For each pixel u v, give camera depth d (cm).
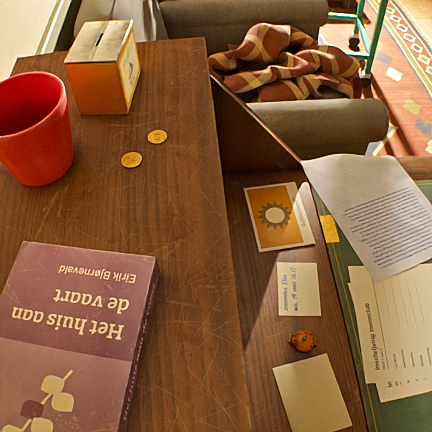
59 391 31.9
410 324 67.8
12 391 31.8
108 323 35.4
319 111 114.2
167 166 49.6
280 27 145.0
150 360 36.4
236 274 74.8
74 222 45.3
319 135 115.8
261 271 75.0
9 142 40.3
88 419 30.6
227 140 80.7
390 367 63.7
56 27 90.7
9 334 34.7
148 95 57.4
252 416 60.5
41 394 31.7
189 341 37.4
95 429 30.1
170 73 60.3
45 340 34.5
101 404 31.3
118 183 48.3
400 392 61.3
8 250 43.4
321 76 140.3
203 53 63.1
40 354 33.7
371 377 63.0
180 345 37.2
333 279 73.6
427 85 224.9
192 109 55.4
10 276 38.1
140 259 39.0
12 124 48.7
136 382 35.1
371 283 72.7
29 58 64.8
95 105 54.2
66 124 45.1
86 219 45.5
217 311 39.0
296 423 59.5
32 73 46.0
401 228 79.3
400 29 261.2
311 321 69.2
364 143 123.5
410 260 75.1
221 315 38.8
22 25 74.4
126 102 54.0
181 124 53.7
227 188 86.2
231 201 84.2
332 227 79.9
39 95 47.9
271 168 87.9
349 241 78.0
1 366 33.0
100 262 38.9
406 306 69.8
